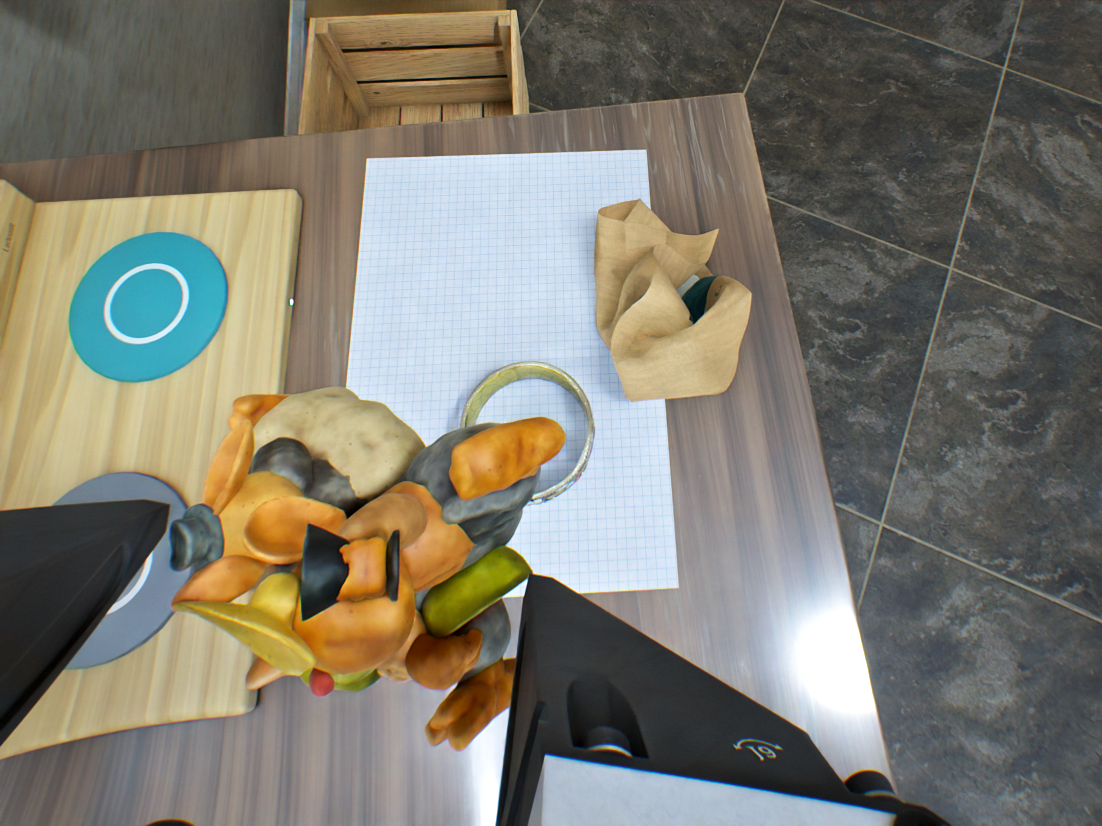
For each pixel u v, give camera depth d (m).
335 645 0.114
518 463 0.129
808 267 1.307
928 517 1.154
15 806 0.382
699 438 0.451
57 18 0.676
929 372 1.240
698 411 0.457
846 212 1.348
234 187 0.509
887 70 1.466
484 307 0.479
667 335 0.419
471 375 0.462
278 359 0.448
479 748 0.389
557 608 0.120
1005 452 1.193
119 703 0.379
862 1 1.529
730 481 0.442
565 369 0.464
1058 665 1.079
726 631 0.412
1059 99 1.447
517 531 0.429
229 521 0.128
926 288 1.296
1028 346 1.259
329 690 0.127
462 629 0.138
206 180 0.511
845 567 0.425
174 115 0.875
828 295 1.288
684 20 1.505
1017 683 1.069
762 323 0.479
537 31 1.489
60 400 0.435
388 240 0.495
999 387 1.232
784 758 0.084
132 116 0.785
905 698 1.060
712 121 0.535
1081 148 1.407
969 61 1.477
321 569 0.101
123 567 0.120
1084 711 1.059
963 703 1.059
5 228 0.454
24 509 0.114
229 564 0.125
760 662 0.406
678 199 0.511
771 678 0.403
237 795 0.380
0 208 0.451
